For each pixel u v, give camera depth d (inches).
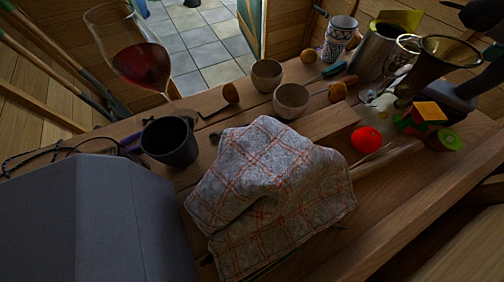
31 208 5.34
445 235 10.00
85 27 35.72
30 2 29.95
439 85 14.81
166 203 10.28
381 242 8.77
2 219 5.18
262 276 9.18
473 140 14.97
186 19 93.38
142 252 6.46
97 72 43.15
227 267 9.28
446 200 9.72
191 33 86.15
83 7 33.40
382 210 12.00
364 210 11.99
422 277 8.17
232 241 9.65
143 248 6.58
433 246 9.72
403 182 13.03
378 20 16.25
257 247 9.71
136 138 14.67
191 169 13.52
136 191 7.85
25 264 4.62
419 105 14.09
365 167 12.62
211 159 13.96
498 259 6.88
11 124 22.42
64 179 5.82
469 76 33.90
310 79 18.97
